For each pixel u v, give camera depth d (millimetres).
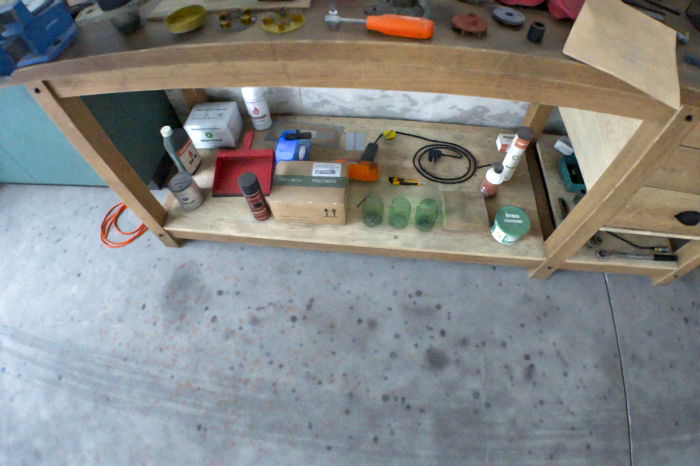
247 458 976
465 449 962
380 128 1448
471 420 1005
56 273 1337
